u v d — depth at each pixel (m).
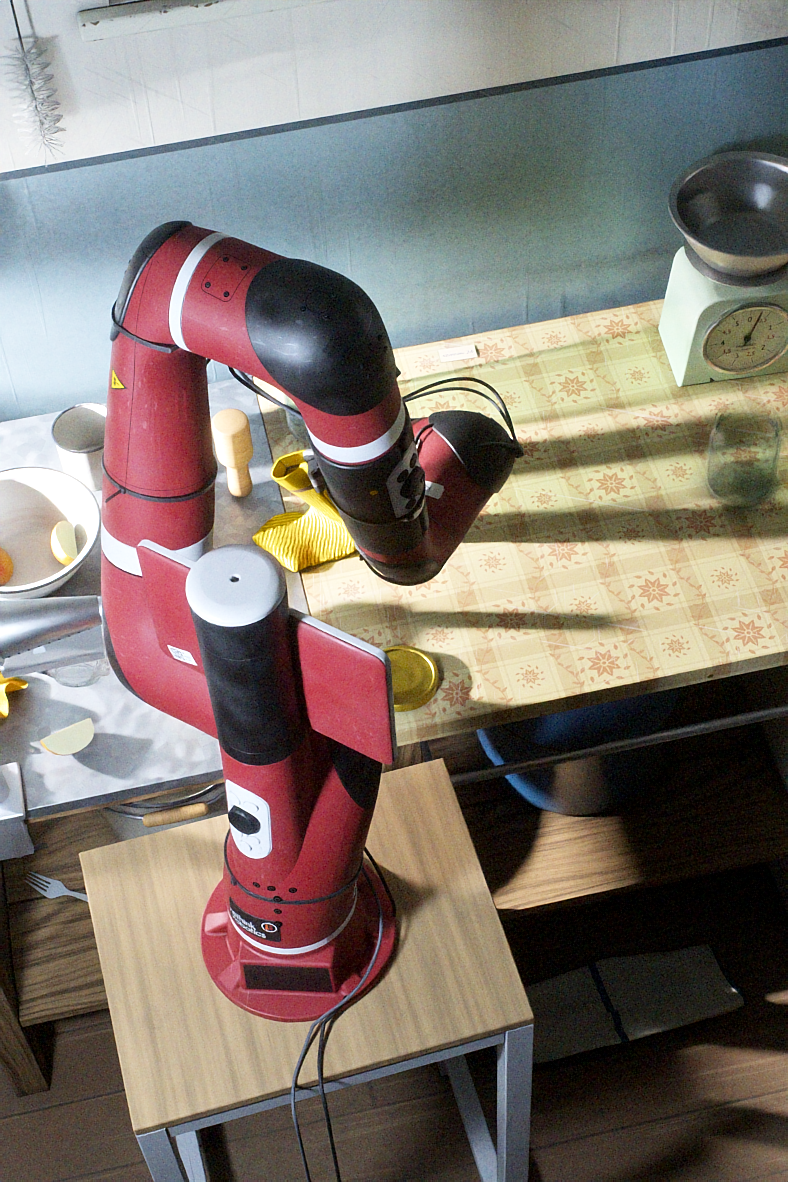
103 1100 2.721
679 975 2.775
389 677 1.512
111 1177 2.648
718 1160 2.627
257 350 1.489
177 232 1.531
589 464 2.366
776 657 2.177
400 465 1.640
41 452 2.419
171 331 1.533
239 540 2.311
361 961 1.925
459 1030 1.883
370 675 1.509
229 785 1.679
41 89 2.100
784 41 2.281
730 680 2.861
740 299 2.333
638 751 2.619
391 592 2.250
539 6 2.162
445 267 2.448
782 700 2.666
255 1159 2.656
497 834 2.708
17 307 2.339
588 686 2.151
